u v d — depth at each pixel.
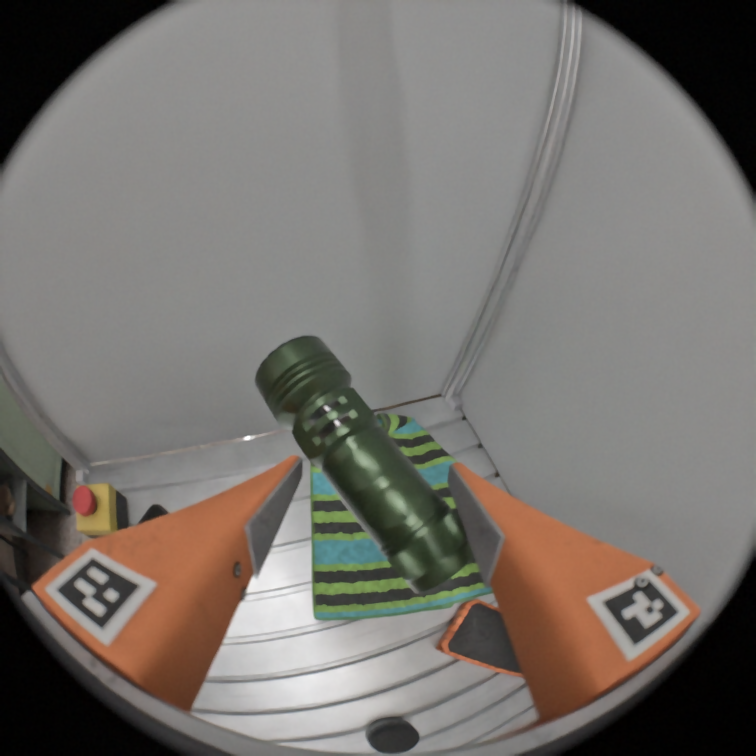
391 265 0.307
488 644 0.253
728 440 0.113
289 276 0.276
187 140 0.147
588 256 0.246
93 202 0.138
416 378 0.477
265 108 0.153
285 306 0.299
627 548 0.220
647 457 0.209
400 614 0.288
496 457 0.450
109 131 0.103
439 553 0.085
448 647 0.253
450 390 0.509
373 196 0.243
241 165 0.183
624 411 0.237
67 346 0.208
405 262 0.310
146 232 0.185
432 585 0.082
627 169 0.162
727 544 0.081
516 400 0.394
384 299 0.339
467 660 0.239
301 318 0.318
